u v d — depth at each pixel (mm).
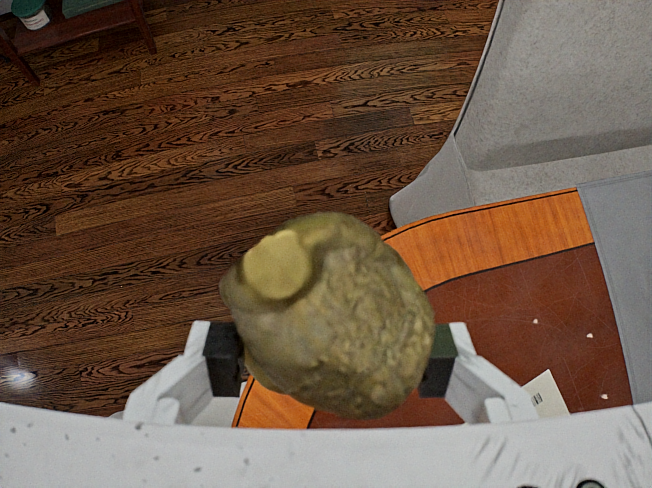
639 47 547
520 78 578
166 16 1351
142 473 89
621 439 95
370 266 126
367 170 1263
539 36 516
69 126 1242
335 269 122
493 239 434
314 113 1294
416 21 1401
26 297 1118
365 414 127
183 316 1139
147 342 1117
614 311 424
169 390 120
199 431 100
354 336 122
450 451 96
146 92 1281
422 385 140
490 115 650
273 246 115
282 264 115
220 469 91
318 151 1267
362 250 126
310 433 102
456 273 424
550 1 469
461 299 418
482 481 90
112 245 1169
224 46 1333
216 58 1321
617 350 416
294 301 117
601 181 458
